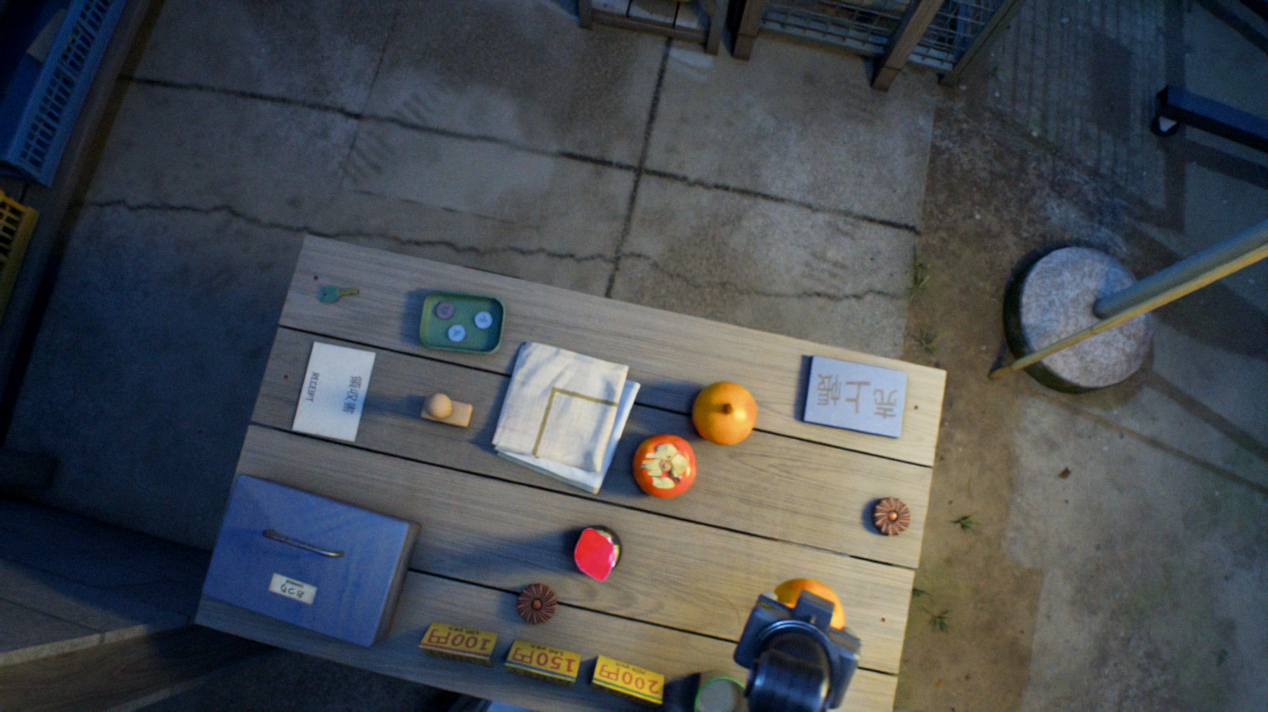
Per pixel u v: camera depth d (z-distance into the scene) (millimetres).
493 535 954
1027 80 1880
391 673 922
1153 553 1673
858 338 1750
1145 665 1628
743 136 1835
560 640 933
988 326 1761
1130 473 1705
